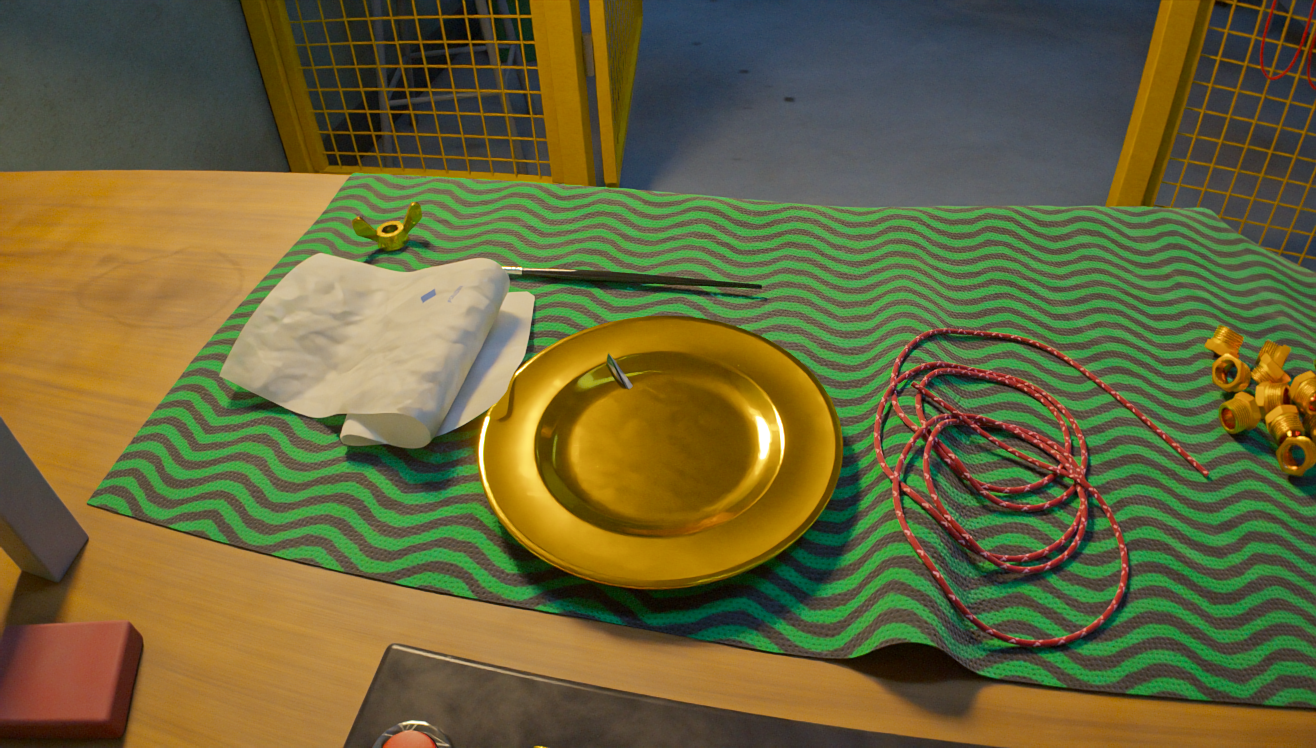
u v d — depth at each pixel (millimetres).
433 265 514
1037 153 1972
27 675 308
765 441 393
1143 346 440
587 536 356
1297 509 357
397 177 586
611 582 337
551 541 353
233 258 537
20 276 546
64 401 449
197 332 485
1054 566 346
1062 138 2026
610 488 380
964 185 1872
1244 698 295
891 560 338
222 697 321
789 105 2157
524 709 261
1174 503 366
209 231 563
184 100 1418
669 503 373
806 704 314
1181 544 350
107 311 506
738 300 478
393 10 2082
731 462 387
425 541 373
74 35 1131
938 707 310
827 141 2020
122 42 1236
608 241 522
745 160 1967
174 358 469
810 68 2316
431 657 274
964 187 1866
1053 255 499
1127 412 407
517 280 499
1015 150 1982
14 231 593
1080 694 308
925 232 513
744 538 351
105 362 471
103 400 448
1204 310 460
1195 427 397
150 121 1344
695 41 2471
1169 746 288
